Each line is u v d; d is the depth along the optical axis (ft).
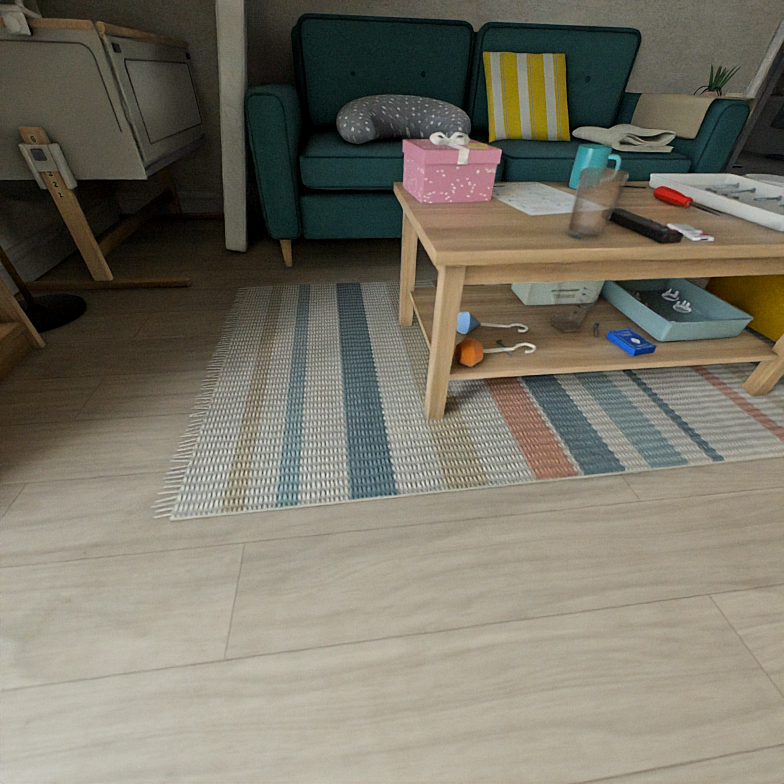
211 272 5.167
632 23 6.193
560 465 2.700
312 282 4.994
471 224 2.476
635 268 2.419
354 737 1.581
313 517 2.359
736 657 1.833
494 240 2.243
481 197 2.913
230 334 3.945
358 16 5.083
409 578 2.086
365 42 5.175
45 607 1.934
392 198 4.842
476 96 5.802
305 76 5.398
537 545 2.250
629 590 2.063
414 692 1.701
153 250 5.740
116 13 5.412
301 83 5.505
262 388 3.279
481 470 2.649
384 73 5.415
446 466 2.670
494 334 3.267
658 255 2.254
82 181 5.979
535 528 2.335
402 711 1.650
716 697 1.712
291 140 4.352
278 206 4.671
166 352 3.690
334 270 5.313
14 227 4.666
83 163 3.956
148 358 3.607
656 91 6.837
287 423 2.960
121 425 2.926
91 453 2.708
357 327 4.103
